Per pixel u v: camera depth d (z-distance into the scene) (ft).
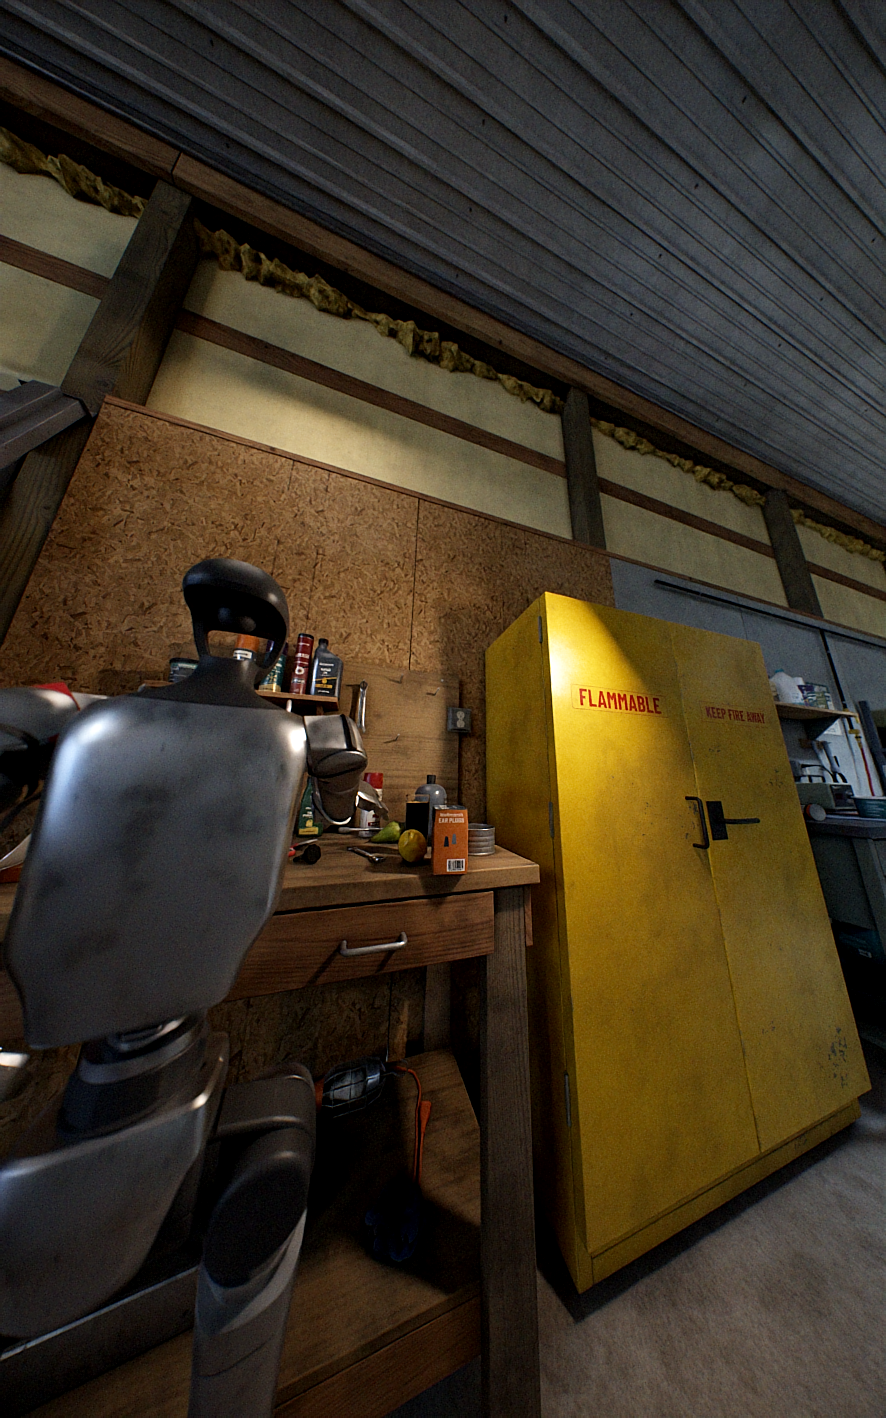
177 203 4.871
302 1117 1.047
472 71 4.656
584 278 6.443
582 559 6.001
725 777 3.449
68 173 4.653
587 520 6.379
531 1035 2.756
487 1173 1.717
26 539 3.258
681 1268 2.198
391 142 5.071
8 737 0.860
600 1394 1.741
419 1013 3.398
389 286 5.895
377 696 3.960
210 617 1.322
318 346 5.715
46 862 0.817
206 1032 1.012
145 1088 0.851
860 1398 1.738
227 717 1.060
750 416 8.762
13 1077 1.074
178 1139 0.836
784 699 6.374
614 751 3.015
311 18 4.309
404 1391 1.506
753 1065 2.709
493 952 1.931
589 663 3.176
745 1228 2.399
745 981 2.890
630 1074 2.340
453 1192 2.050
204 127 4.925
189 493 3.877
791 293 6.759
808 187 5.629
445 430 6.265
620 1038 2.378
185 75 4.582
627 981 2.505
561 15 4.364
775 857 3.414
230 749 1.029
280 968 1.577
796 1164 2.808
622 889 2.688
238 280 5.471
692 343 7.356
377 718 3.895
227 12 4.257
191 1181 0.848
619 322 7.024
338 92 4.742
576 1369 1.815
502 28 4.418
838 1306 2.044
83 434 3.668
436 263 6.189
